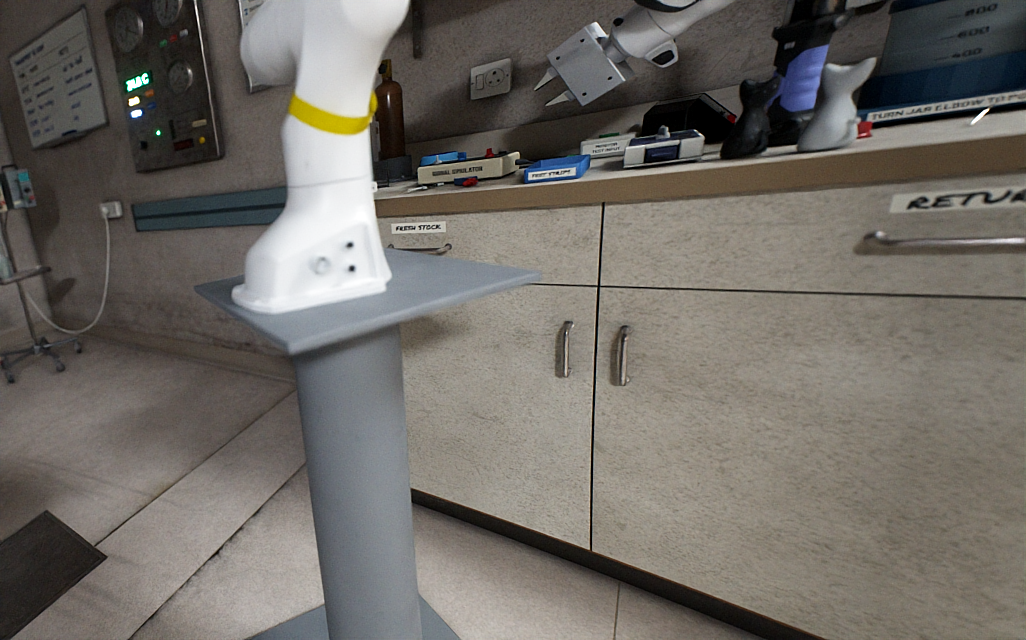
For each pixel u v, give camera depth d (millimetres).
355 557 723
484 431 1121
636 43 867
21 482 1834
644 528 970
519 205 919
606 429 956
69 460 1927
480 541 1228
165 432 2011
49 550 1454
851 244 707
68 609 1241
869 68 682
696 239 794
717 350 819
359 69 538
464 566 1167
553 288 940
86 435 2100
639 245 839
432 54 1464
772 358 785
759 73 1084
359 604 747
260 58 627
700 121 1015
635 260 848
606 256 872
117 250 2932
